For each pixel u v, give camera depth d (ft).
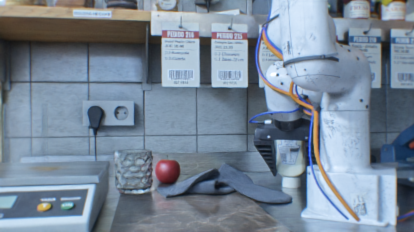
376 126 3.948
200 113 3.646
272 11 2.382
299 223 1.946
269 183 3.075
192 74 2.662
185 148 3.628
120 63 3.517
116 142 3.521
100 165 2.335
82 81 3.465
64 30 2.949
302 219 2.019
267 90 2.415
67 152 3.451
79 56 3.455
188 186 2.603
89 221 1.678
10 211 1.692
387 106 3.966
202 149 3.653
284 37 1.921
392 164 2.754
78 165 2.341
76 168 2.209
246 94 3.719
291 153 2.868
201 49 3.636
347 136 2.028
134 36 3.190
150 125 3.568
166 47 2.629
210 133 3.664
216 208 2.250
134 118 3.545
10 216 1.658
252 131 3.732
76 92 3.456
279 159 2.925
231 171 3.002
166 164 3.026
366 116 2.048
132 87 3.536
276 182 3.118
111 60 3.503
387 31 2.954
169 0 3.169
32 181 1.905
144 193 2.693
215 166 3.618
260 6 3.289
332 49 1.829
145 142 3.568
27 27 2.841
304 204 2.354
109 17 2.624
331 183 1.976
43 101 3.412
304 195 2.614
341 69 1.883
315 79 1.849
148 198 2.531
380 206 1.922
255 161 3.682
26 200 1.776
